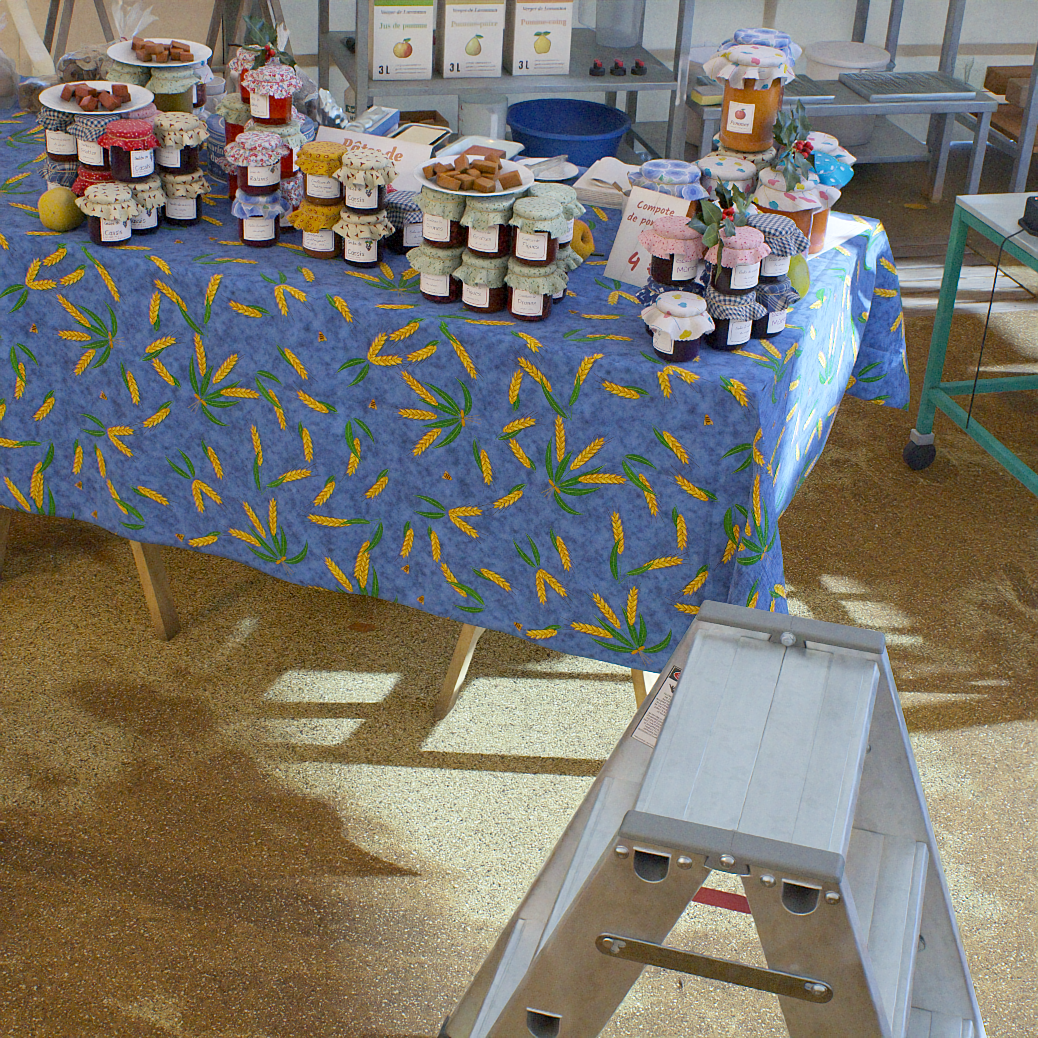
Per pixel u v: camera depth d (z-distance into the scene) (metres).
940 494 3.945
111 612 3.349
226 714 3.088
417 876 2.749
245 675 3.193
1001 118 5.759
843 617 3.474
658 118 5.933
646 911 1.683
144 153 2.854
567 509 2.723
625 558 2.727
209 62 5.268
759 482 2.538
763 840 1.642
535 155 5.306
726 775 1.755
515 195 2.690
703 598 2.712
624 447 2.649
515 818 2.884
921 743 3.124
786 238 2.607
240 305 2.795
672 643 2.766
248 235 2.885
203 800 2.881
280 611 3.383
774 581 2.594
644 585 2.735
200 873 2.728
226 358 2.853
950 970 2.111
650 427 2.618
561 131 5.558
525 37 5.024
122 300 2.871
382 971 2.567
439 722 3.101
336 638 3.313
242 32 4.855
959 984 2.117
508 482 2.754
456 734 3.073
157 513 3.035
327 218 2.831
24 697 3.099
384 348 2.731
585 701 3.180
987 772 3.061
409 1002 2.516
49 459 3.078
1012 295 5.017
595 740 3.080
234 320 2.813
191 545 3.050
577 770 3.004
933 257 5.267
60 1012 2.464
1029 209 3.583
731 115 2.923
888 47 5.868
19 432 3.063
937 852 2.063
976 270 5.174
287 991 2.522
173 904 2.665
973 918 2.734
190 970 2.547
